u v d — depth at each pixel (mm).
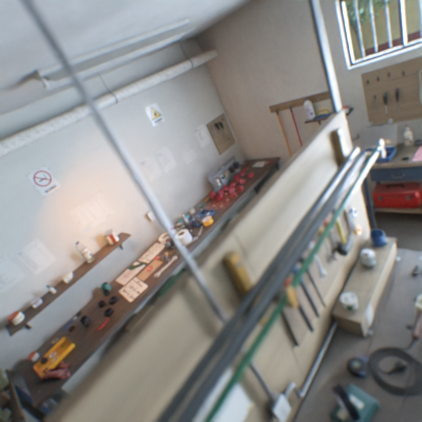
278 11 2901
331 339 1527
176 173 3595
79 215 2811
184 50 3583
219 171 3869
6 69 1276
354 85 2880
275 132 3824
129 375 708
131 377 712
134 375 718
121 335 3185
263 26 3080
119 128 3051
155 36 1955
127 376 704
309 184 1280
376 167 2775
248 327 785
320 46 1327
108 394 673
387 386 1226
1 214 2383
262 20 3049
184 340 824
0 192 2371
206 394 681
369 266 1616
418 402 1152
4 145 2170
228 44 3464
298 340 1250
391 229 3133
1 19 830
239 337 767
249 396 1052
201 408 668
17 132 2431
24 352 2550
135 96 3159
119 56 1740
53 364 2282
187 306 826
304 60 3031
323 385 1338
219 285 913
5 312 2438
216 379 702
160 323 764
